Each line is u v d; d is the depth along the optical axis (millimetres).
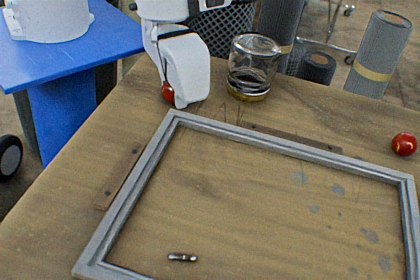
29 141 1654
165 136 567
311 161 571
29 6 721
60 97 842
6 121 1822
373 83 849
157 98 642
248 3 1236
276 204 503
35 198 461
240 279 416
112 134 564
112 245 428
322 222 489
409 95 2489
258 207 496
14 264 393
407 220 493
